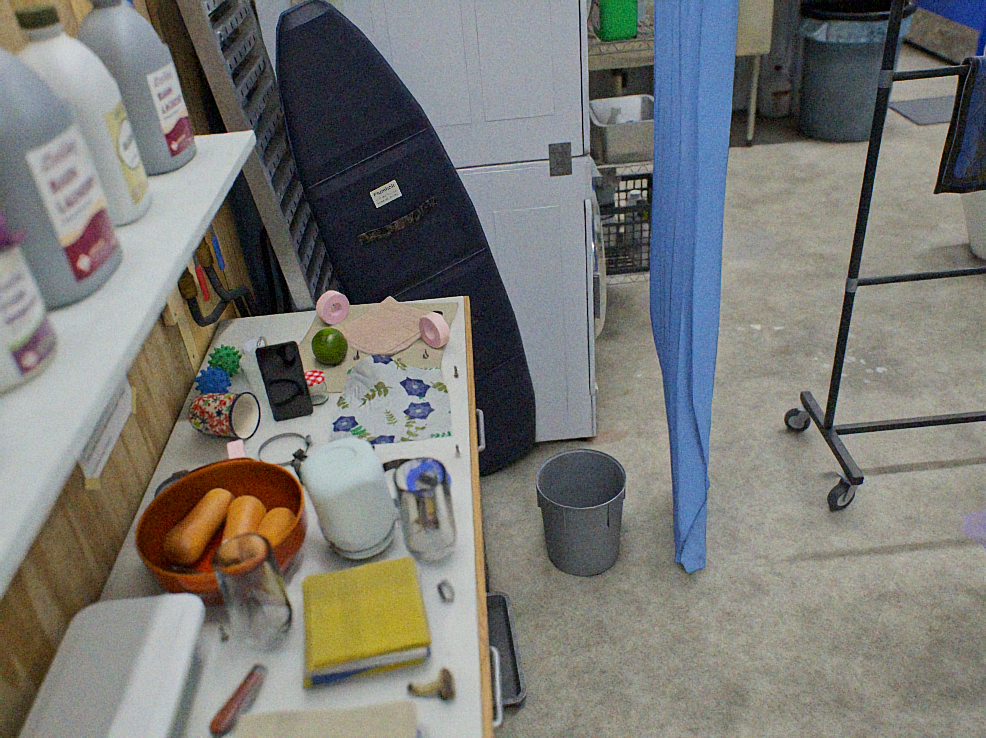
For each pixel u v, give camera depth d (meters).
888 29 1.919
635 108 3.253
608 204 3.342
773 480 2.563
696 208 1.708
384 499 1.191
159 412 1.521
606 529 2.220
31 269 0.867
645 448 2.739
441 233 2.207
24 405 0.747
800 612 2.150
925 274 2.264
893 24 1.905
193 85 1.847
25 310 0.764
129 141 1.073
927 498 2.445
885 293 3.417
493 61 2.113
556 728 1.940
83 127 1.002
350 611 1.102
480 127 2.204
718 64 1.568
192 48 2.090
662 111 1.899
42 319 0.791
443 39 2.079
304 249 1.961
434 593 1.181
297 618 1.165
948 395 2.834
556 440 2.812
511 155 2.249
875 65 4.580
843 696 1.945
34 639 1.064
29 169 0.825
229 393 1.510
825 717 1.906
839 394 2.889
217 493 1.303
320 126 1.951
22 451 0.690
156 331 1.544
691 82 1.612
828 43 4.591
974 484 2.476
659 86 2.002
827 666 2.014
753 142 4.970
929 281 3.467
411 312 1.828
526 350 2.582
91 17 1.138
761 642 2.086
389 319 1.815
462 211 2.206
